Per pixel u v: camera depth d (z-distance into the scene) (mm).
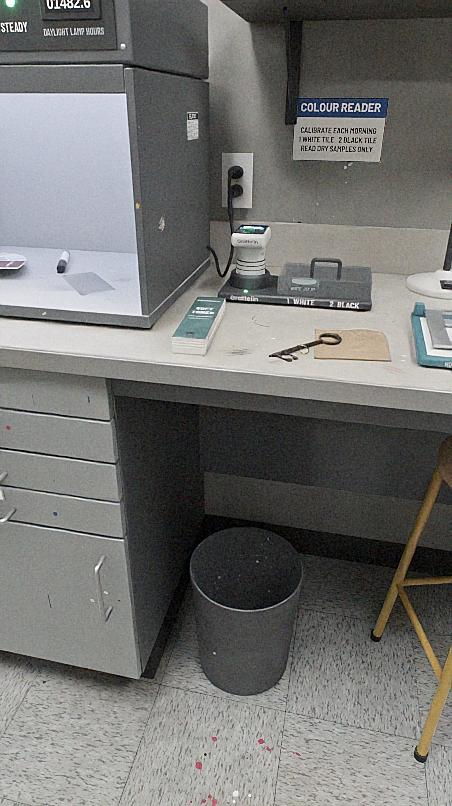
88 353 822
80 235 1274
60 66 737
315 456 1467
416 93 1075
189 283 1097
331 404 806
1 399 915
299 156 1173
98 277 1085
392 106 1094
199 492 1599
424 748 1144
